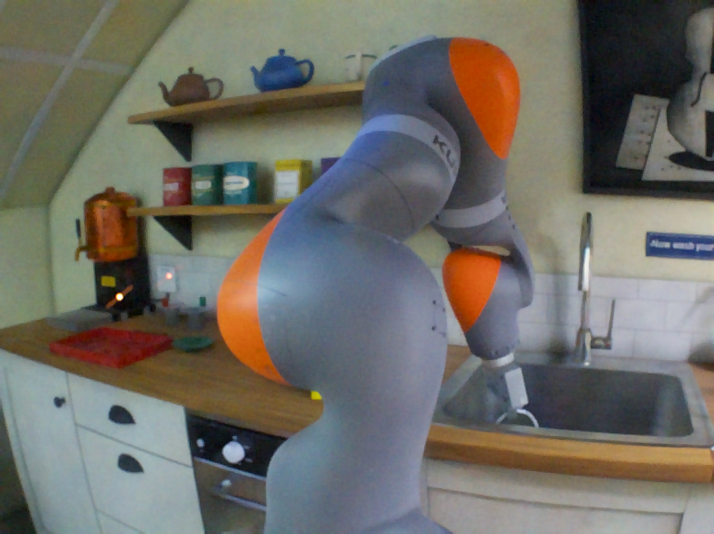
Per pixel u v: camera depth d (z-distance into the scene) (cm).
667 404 118.5
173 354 134.9
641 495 82.1
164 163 177.7
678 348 128.3
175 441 116.6
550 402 129.6
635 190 126.4
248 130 163.8
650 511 82.6
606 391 124.8
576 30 127.2
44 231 205.5
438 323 52.4
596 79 126.9
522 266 98.5
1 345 138.6
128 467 121.9
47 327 156.0
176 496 119.9
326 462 51.5
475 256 99.3
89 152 192.1
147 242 185.0
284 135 159.5
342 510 51.7
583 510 86.7
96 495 134.2
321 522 51.9
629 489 82.7
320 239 51.9
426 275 53.3
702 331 125.6
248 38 159.8
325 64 152.0
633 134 125.8
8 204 183.5
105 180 190.0
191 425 112.6
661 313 128.9
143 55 175.2
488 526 93.2
